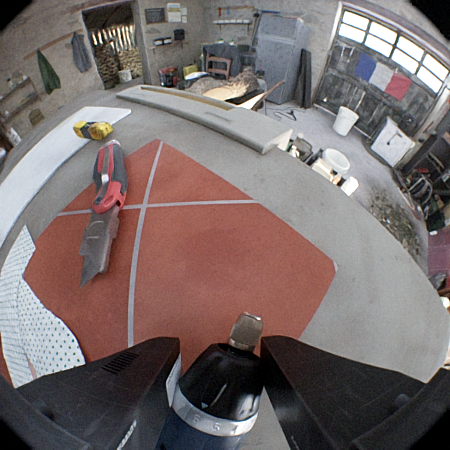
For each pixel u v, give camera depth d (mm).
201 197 134
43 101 1101
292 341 62
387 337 76
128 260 107
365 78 1327
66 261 102
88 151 177
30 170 165
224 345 73
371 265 109
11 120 795
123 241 114
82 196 135
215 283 102
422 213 1258
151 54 1902
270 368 51
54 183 150
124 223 121
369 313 89
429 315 73
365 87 1416
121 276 101
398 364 59
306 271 106
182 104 210
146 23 1275
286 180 149
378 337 78
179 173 147
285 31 1066
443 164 860
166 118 207
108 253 98
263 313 93
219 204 131
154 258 109
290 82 1847
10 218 117
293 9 938
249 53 1245
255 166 156
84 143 183
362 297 96
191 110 197
